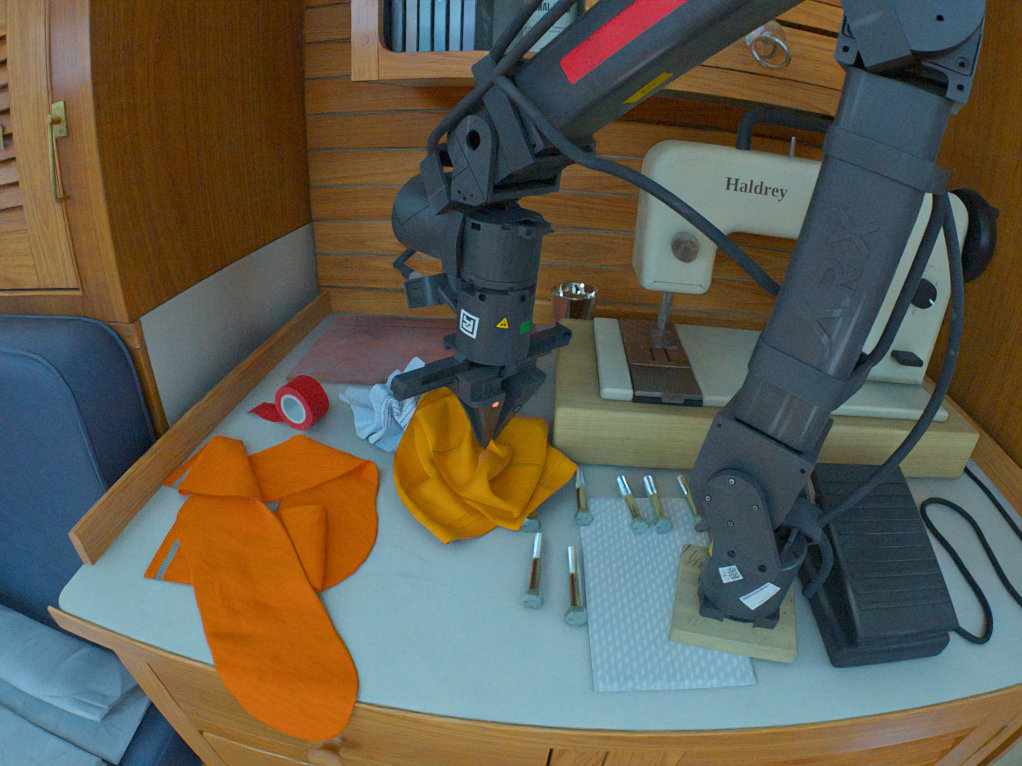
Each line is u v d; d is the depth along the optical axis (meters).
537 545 0.399
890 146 0.183
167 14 0.391
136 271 0.430
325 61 0.686
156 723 0.475
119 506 0.384
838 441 0.463
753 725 0.269
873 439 0.458
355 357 0.677
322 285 0.852
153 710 0.488
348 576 0.372
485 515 0.437
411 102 0.708
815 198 0.215
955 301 0.223
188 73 0.448
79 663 0.477
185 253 0.502
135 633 0.301
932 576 0.304
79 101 0.337
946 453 0.457
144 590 0.336
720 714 0.278
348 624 0.336
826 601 0.327
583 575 0.385
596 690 0.297
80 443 0.387
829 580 0.344
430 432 0.475
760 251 0.756
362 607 0.350
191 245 0.511
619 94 0.268
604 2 0.240
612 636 0.332
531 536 0.421
